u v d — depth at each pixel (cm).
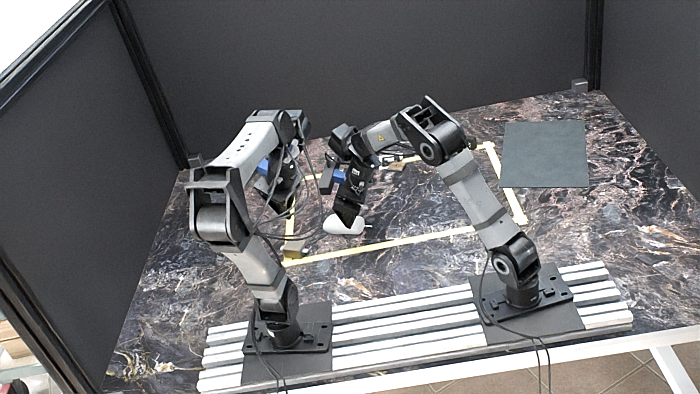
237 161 101.4
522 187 159.4
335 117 198.9
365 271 145.4
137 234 163.5
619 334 116.7
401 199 166.1
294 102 195.2
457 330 120.2
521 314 118.9
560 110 187.2
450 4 178.9
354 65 188.8
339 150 144.8
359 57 187.3
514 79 193.6
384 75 191.1
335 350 122.2
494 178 165.4
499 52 188.1
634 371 191.8
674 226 137.2
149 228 171.8
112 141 158.9
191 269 159.4
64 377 117.3
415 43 185.4
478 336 118.0
